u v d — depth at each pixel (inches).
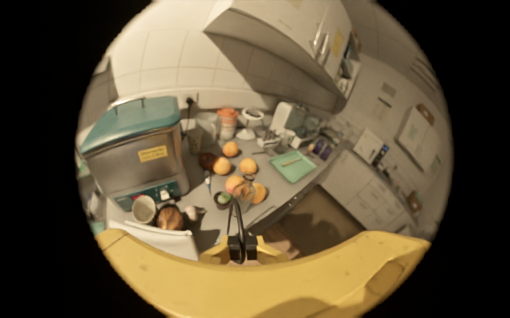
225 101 23.91
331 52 18.12
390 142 48.26
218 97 22.17
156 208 7.48
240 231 3.19
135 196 7.04
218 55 17.05
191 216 10.03
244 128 33.01
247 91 26.56
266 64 25.16
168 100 10.36
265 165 23.81
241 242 3.03
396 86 33.39
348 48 24.72
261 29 10.48
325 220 55.59
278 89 33.73
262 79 27.88
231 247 2.68
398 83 31.04
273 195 18.37
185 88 16.79
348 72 35.58
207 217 12.24
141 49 5.60
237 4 4.73
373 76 44.80
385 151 38.96
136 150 5.90
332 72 23.80
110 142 3.37
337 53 19.45
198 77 17.84
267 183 20.11
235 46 17.50
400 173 42.45
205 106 21.55
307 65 24.30
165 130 7.27
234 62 20.26
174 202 11.77
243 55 20.13
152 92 12.05
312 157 32.67
